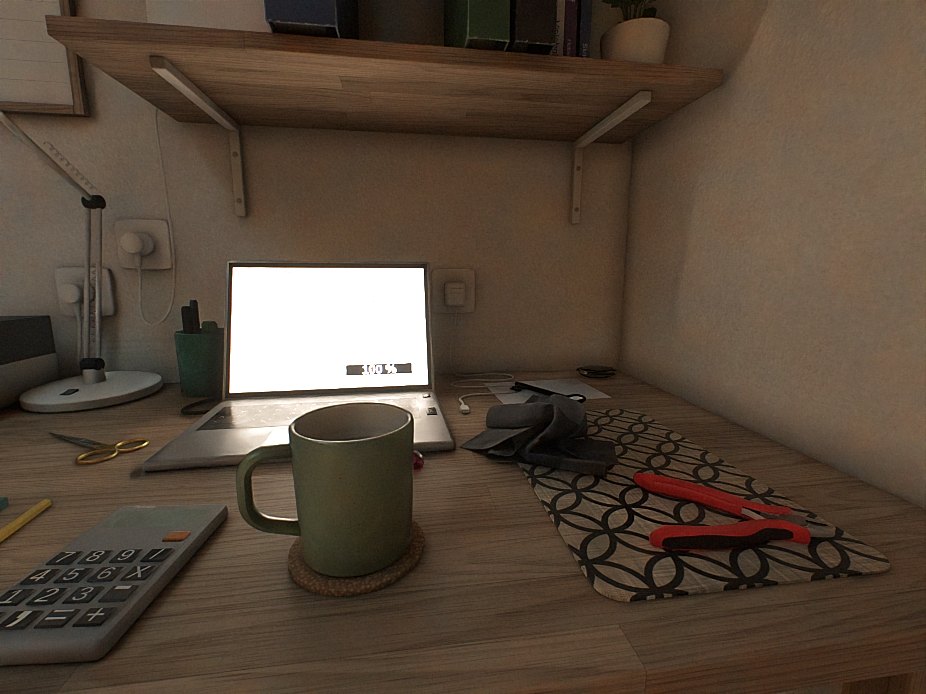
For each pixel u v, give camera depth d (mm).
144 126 708
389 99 616
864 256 418
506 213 818
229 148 731
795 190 490
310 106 643
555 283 855
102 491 385
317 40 488
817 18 460
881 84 400
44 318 689
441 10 744
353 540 264
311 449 254
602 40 640
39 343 679
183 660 218
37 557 296
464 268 823
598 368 798
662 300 746
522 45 526
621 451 470
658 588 266
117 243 722
